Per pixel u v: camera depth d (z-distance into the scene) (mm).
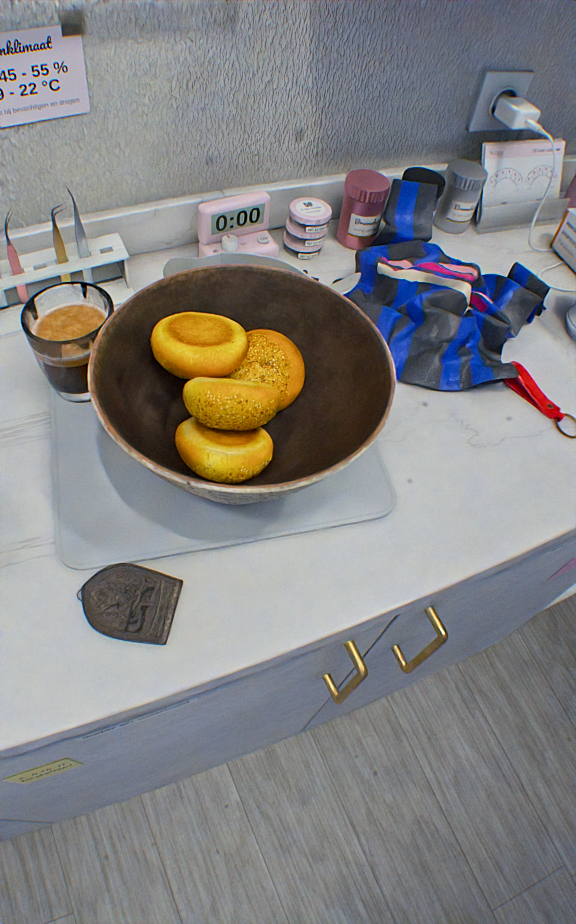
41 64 472
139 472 494
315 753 1183
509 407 574
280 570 457
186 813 1095
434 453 534
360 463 516
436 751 1196
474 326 580
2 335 579
